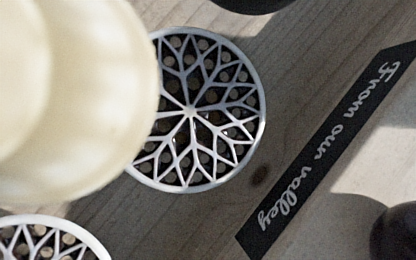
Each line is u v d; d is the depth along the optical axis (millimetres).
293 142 262
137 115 99
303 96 262
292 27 257
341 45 267
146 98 100
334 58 266
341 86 268
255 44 251
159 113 199
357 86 251
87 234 199
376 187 199
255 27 250
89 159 92
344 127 224
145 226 239
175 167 206
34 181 87
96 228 232
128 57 94
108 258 203
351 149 200
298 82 260
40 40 54
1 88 50
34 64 52
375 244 174
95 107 80
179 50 204
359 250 199
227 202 252
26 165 71
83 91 72
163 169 207
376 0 272
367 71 255
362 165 196
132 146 102
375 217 200
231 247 237
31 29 52
